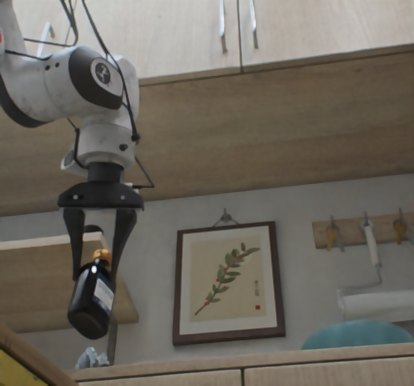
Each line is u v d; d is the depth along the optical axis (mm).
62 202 935
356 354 757
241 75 1227
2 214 1524
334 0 1317
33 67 918
